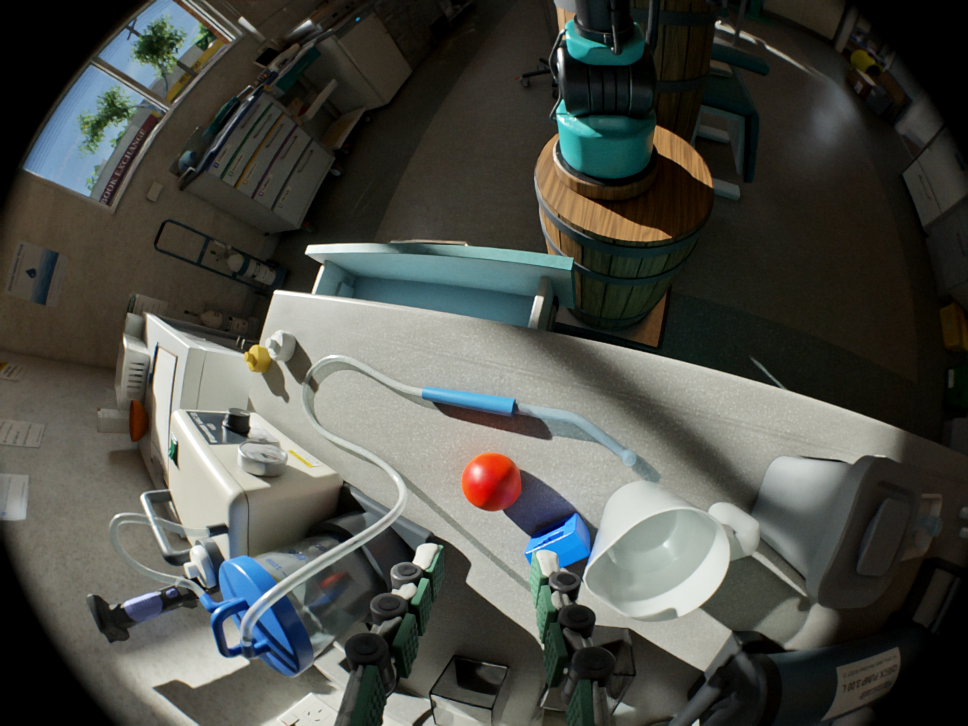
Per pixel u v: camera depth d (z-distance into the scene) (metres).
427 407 0.327
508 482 0.251
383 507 0.312
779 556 0.192
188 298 1.323
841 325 0.795
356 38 1.150
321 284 0.503
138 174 0.672
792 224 0.909
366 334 0.365
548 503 0.278
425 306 0.520
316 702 0.195
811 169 0.853
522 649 0.258
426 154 1.557
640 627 0.228
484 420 0.307
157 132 0.639
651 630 0.223
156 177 0.799
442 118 1.586
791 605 0.169
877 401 0.675
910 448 0.130
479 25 1.781
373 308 0.367
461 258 0.383
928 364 0.495
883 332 0.679
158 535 0.171
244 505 0.197
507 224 1.327
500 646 0.266
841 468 0.115
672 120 0.471
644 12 0.224
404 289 0.539
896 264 0.622
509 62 1.534
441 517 0.307
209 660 0.173
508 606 0.272
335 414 0.365
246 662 0.213
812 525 0.121
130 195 0.684
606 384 0.278
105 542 0.194
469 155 1.459
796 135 0.876
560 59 0.241
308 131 1.313
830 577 0.081
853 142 0.681
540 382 0.296
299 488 0.266
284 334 0.388
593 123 0.325
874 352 0.703
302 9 0.886
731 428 0.235
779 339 0.914
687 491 0.241
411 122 1.670
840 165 0.761
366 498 0.318
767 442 0.220
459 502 0.304
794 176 0.898
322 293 0.512
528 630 0.261
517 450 0.294
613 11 0.140
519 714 0.238
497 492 0.245
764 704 0.080
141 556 0.247
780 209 0.933
